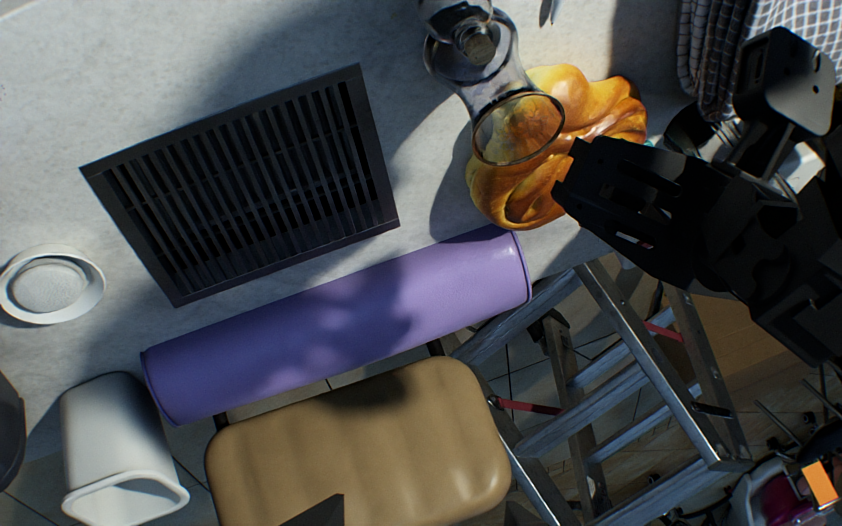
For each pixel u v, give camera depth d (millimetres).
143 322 699
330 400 1246
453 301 744
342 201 662
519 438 1982
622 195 453
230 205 719
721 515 6215
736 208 374
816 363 346
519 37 582
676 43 629
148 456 699
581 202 425
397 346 756
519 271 746
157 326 710
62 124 508
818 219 315
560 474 3899
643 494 1794
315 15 512
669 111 703
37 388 722
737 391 2699
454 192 699
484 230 747
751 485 5172
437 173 673
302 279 726
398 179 664
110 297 659
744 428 4425
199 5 476
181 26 484
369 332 736
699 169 429
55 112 499
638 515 1854
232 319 733
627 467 4192
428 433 1208
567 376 2357
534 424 3278
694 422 1702
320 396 1253
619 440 2086
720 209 384
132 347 722
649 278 2631
